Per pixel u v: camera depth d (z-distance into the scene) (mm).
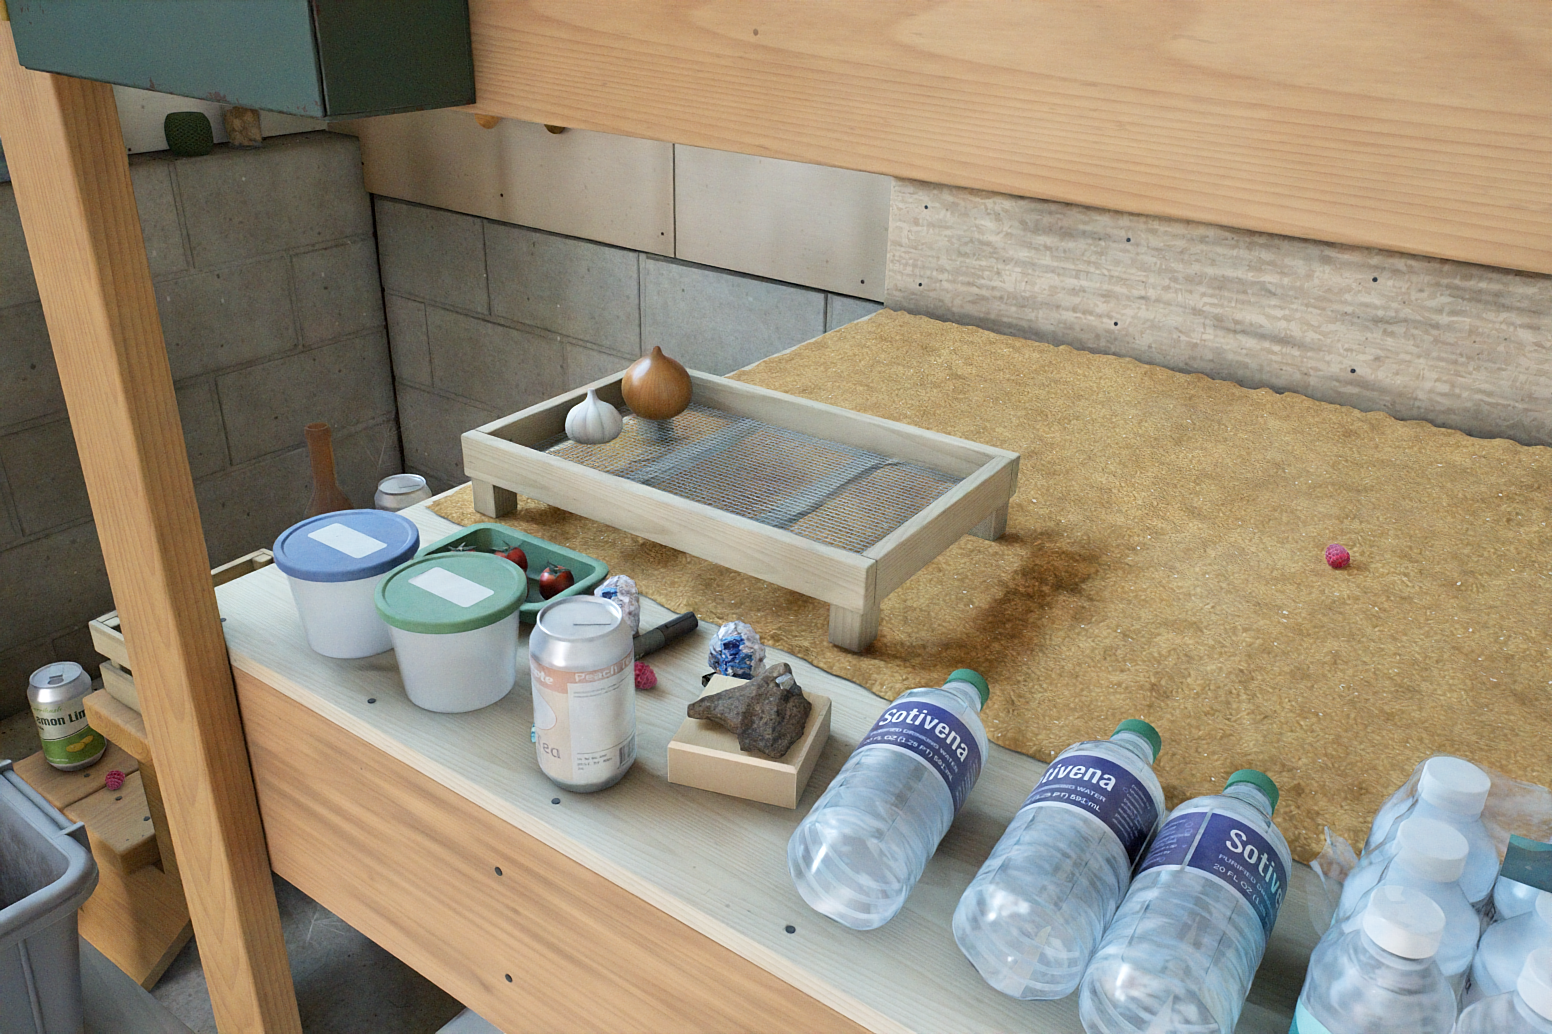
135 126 2270
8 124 817
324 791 971
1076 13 425
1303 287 1499
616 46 547
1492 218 374
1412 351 1452
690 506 1023
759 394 1273
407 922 965
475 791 835
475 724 893
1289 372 1543
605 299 2301
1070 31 428
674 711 913
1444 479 1308
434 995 1720
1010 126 453
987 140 460
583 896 803
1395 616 1053
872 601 957
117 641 1209
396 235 2596
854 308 1980
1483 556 1154
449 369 2646
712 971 747
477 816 847
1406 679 959
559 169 2239
